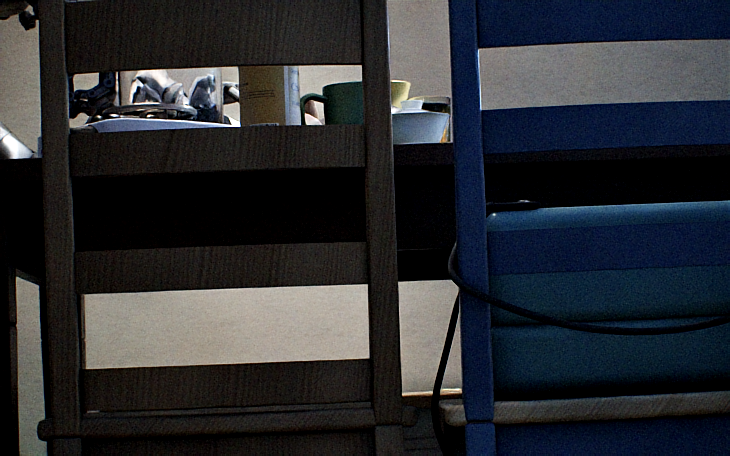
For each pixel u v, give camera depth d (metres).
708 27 1.858
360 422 1.942
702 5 1.856
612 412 1.874
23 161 2.068
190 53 1.905
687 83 3.469
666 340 1.931
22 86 3.395
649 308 1.934
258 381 1.927
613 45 3.466
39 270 2.453
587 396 1.988
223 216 2.146
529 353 1.929
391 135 1.935
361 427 1.943
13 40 3.401
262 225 2.148
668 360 1.929
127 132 1.907
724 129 1.864
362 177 2.159
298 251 1.929
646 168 2.180
